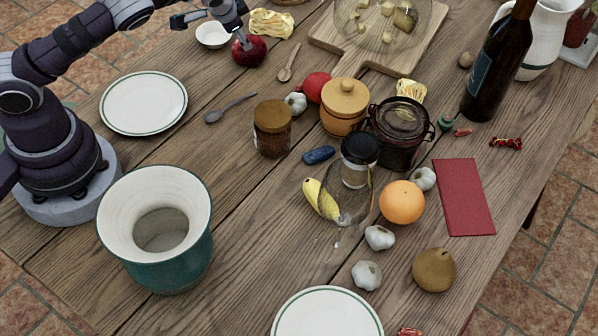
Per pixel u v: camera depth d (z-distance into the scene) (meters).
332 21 1.180
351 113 0.952
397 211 0.860
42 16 2.288
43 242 0.880
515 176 0.993
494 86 0.975
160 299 0.834
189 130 1.022
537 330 1.606
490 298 1.657
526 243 1.770
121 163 0.973
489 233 0.920
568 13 0.982
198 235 0.724
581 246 1.772
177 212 0.864
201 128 1.026
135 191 0.775
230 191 0.949
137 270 0.774
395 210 0.861
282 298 0.843
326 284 0.862
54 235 0.889
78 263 0.862
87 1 2.354
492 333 1.595
